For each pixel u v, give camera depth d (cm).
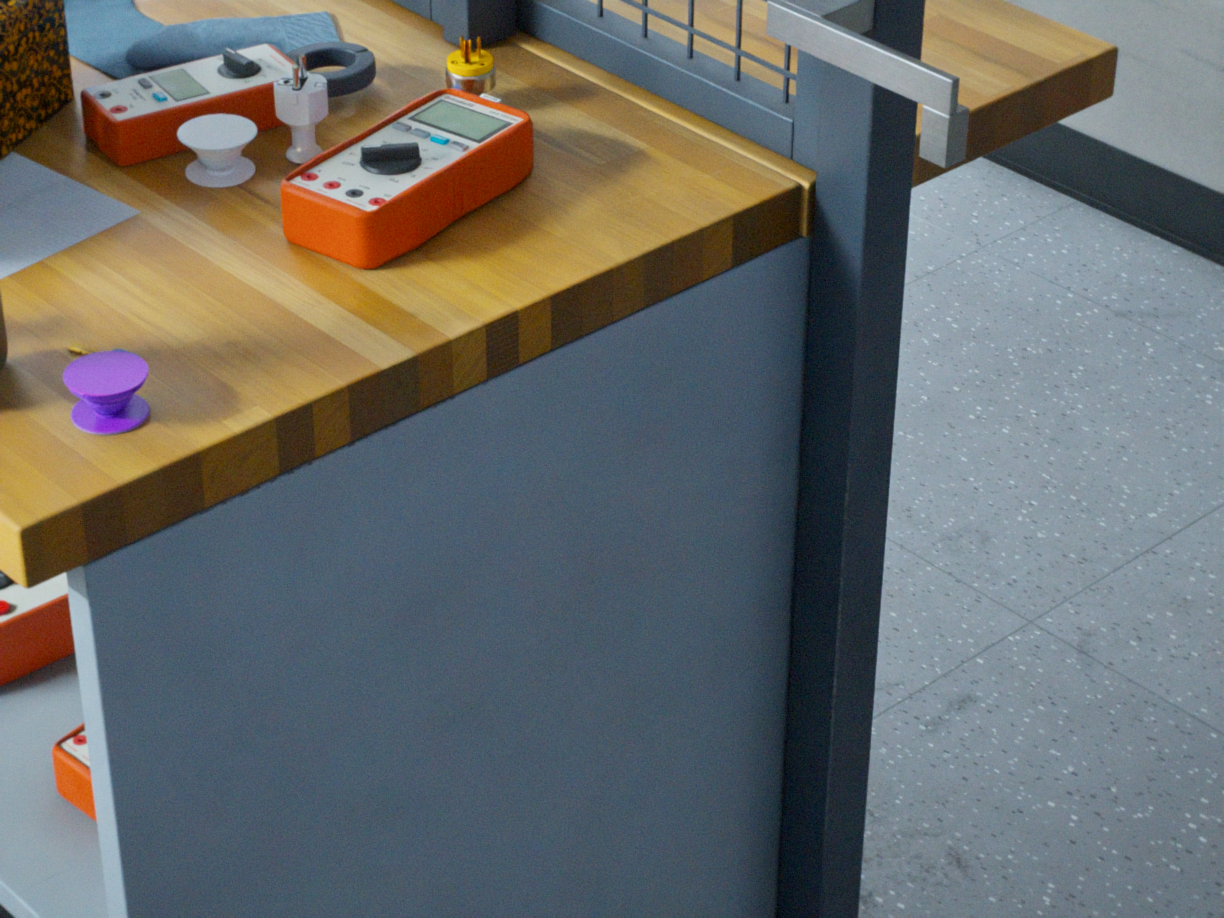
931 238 386.8
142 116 196.9
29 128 201.6
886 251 197.5
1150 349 361.9
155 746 175.3
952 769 290.2
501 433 185.6
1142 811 284.8
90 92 199.9
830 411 204.8
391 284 184.2
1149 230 388.2
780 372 204.2
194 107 198.7
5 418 170.1
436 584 187.5
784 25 183.8
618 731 209.1
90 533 163.9
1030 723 296.7
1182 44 372.3
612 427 193.4
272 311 181.1
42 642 221.1
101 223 191.0
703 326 195.7
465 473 184.8
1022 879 276.0
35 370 174.8
